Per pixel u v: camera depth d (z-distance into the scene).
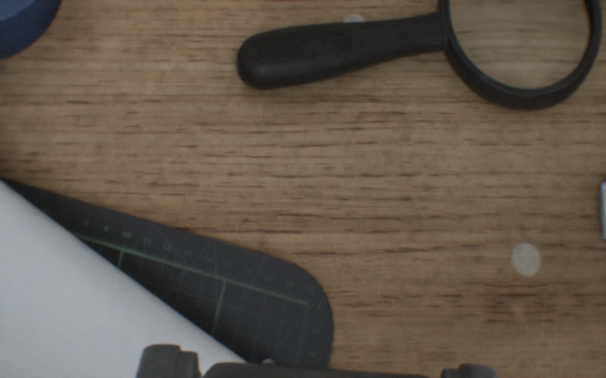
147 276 0.702
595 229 0.733
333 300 0.709
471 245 0.725
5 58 0.742
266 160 0.733
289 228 0.721
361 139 0.741
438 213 0.730
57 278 0.642
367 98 0.750
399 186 0.733
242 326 0.697
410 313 0.709
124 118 0.735
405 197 0.731
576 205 0.737
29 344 0.633
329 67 0.739
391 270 0.717
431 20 0.753
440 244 0.724
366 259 0.718
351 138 0.741
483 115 0.751
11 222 0.643
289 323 0.699
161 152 0.730
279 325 0.699
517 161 0.743
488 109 0.753
